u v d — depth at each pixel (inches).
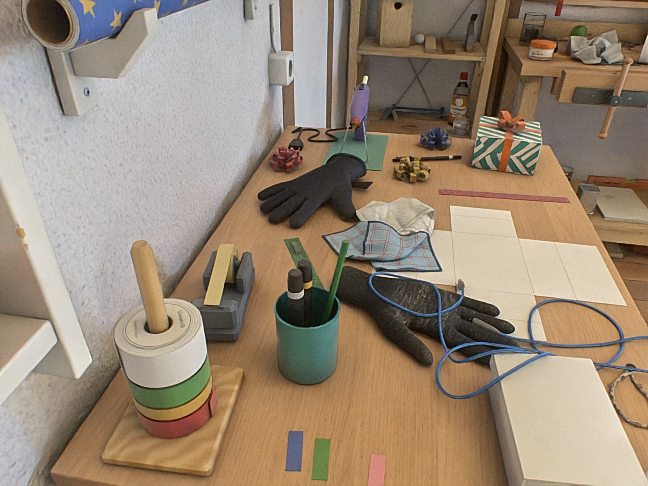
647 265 89.00
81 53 17.06
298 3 52.03
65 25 15.28
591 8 83.94
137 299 25.18
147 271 16.16
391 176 40.53
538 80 72.96
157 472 18.61
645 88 66.05
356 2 77.76
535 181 40.12
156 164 25.61
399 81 96.23
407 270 29.58
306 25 56.97
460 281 27.82
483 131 41.26
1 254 9.35
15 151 8.61
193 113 29.38
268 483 18.31
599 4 77.73
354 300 26.34
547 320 26.06
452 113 91.52
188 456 18.59
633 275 86.39
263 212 34.63
